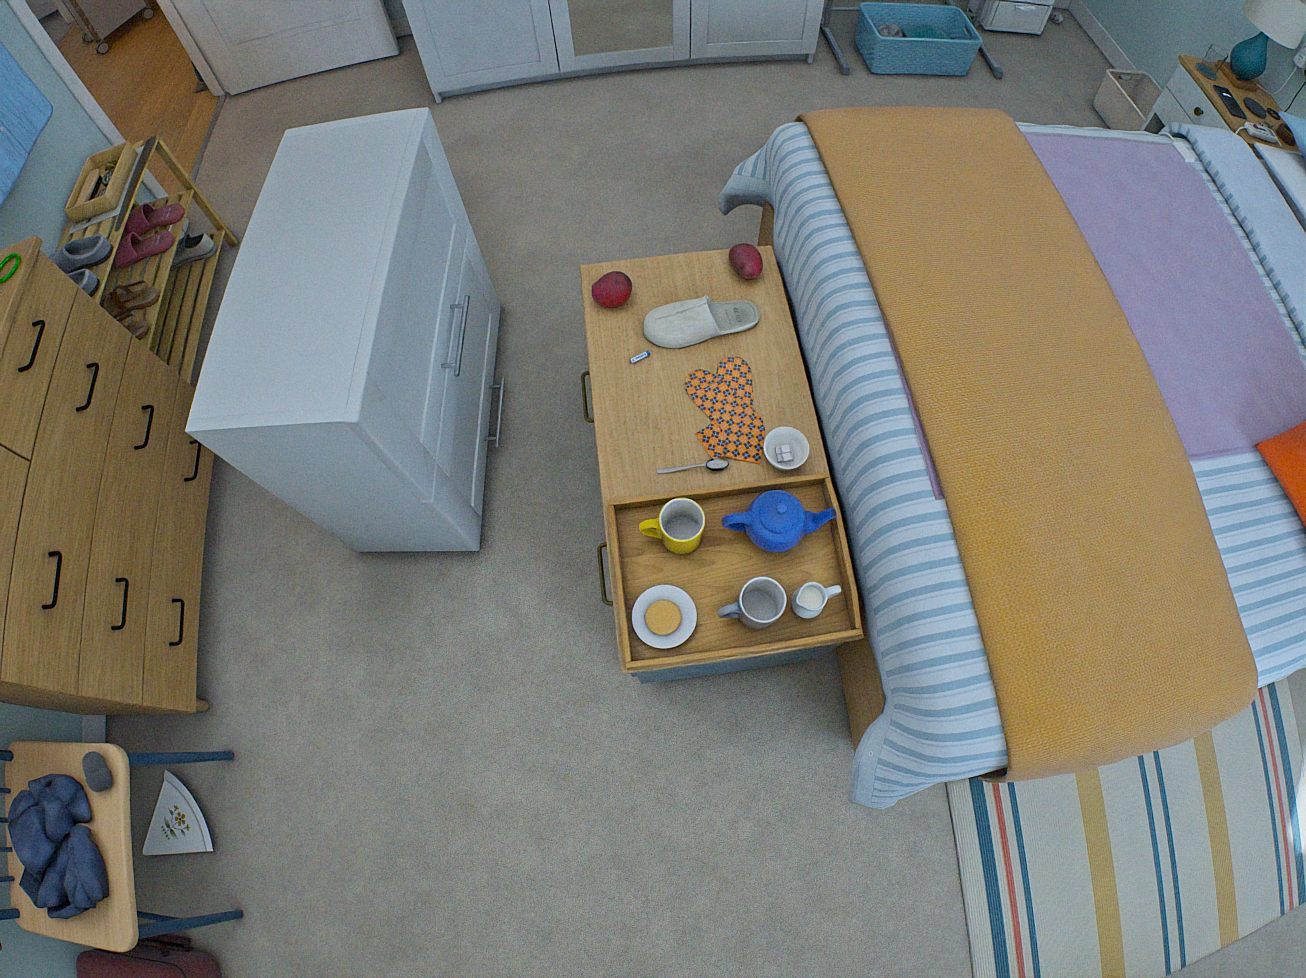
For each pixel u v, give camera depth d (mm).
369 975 1368
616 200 2160
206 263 2029
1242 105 1634
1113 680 981
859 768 1150
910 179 1351
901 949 1370
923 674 1039
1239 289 1273
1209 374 1193
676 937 1405
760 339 1430
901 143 1392
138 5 2831
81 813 1060
